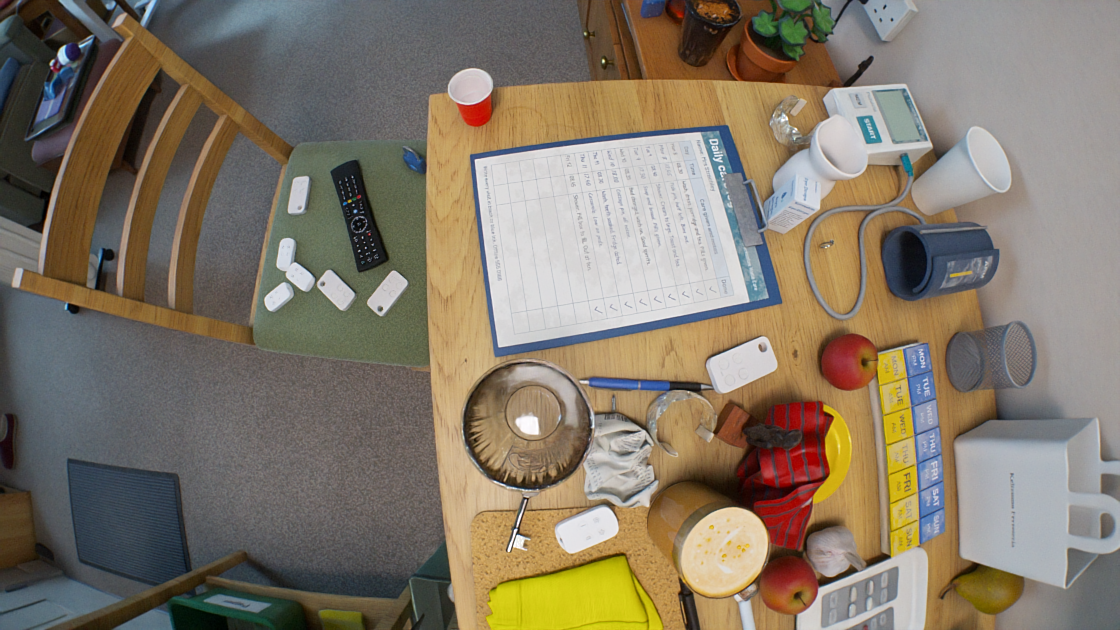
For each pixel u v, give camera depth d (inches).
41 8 36.28
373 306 27.63
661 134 19.60
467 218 18.35
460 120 19.59
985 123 16.95
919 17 19.80
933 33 19.09
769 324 17.58
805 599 12.59
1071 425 10.82
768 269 18.09
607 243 18.07
